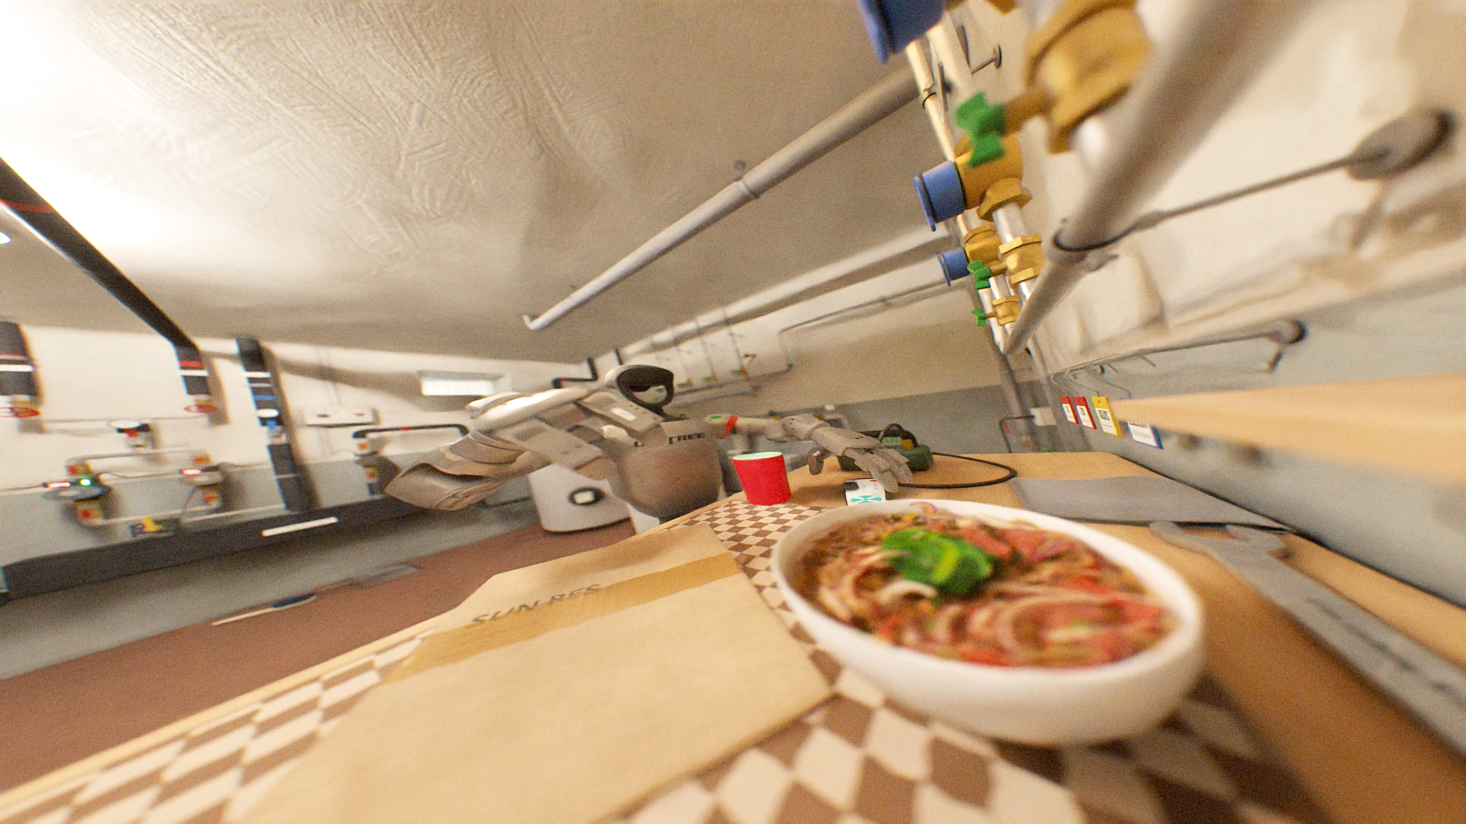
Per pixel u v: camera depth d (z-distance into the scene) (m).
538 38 0.560
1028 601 0.121
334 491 1.786
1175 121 0.093
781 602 0.211
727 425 0.661
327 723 0.153
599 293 1.387
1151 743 0.107
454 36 0.545
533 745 0.127
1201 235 0.233
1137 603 0.118
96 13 0.473
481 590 0.276
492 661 0.180
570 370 3.030
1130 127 0.098
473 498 0.325
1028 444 1.095
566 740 0.128
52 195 0.753
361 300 1.397
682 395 2.330
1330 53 0.138
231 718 0.163
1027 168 0.504
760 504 0.446
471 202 0.914
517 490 2.446
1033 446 1.083
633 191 0.940
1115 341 0.422
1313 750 0.101
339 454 1.834
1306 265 0.175
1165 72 0.081
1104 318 0.429
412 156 0.754
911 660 0.093
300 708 0.164
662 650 0.174
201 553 1.353
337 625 1.242
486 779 0.116
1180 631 0.106
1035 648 0.106
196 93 0.584
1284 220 0.178
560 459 0.191
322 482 1.763
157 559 1.282
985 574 0.139
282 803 0.116
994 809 0.094
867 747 0.115
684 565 0.278
